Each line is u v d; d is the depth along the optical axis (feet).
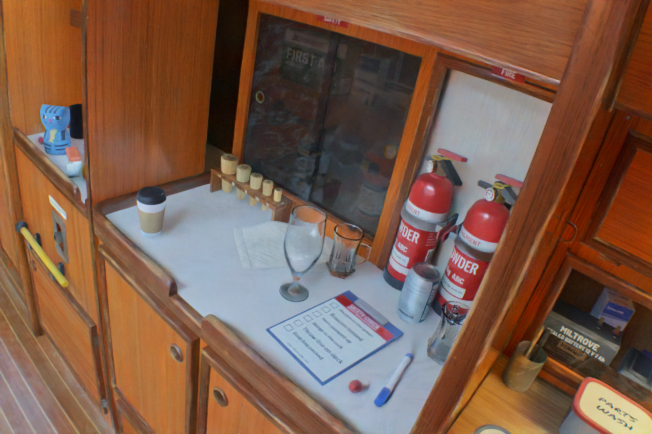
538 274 2.409
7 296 6.460
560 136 1.194
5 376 5.265
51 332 5.462
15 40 4.189
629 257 2.279
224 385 2.729
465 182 2.954
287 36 3.930
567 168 1.204
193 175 4.125
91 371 4.670
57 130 4.311
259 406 2.483
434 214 2.864
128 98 3.323
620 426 2.257
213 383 2.818
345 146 4.829
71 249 4.119
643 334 3.062
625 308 2.790
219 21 5.888
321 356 2.602
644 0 1.348
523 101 2.562
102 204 3.465
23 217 5.051
